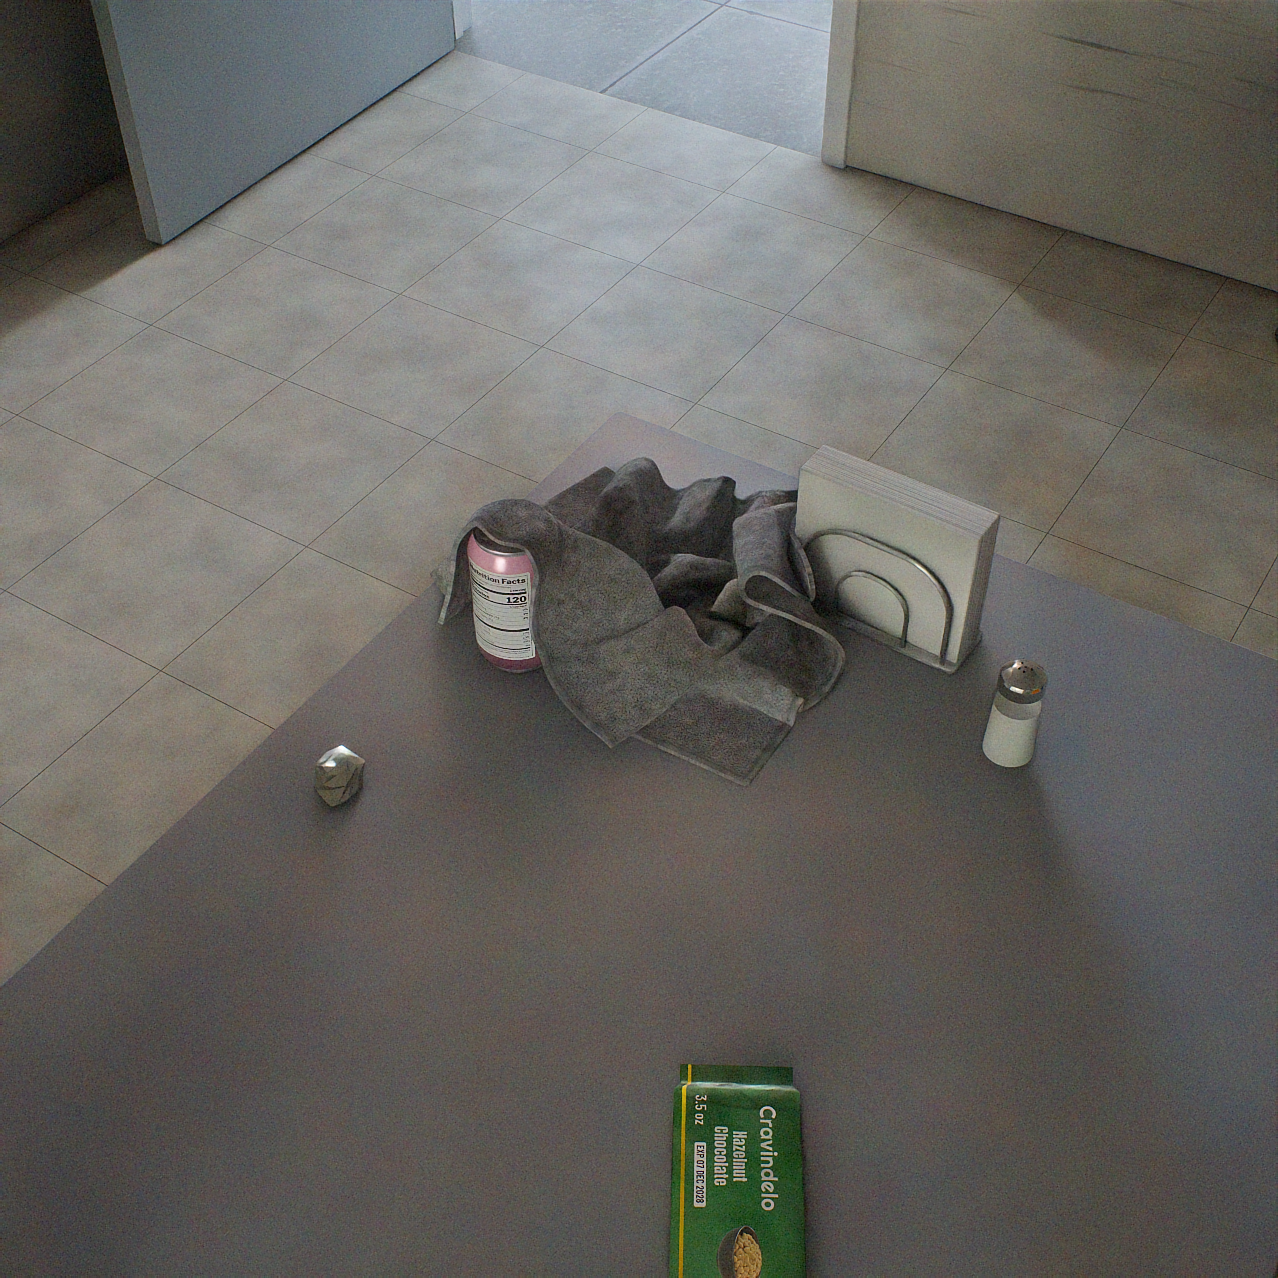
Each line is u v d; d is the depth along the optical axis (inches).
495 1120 39.78
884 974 42.68
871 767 47.68
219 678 90.62
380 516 100.27
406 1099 40.18
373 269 119.82
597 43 145.70
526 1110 39.96
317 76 130.03
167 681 90.47
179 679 90.58
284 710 88.91
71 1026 41.67
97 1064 40.90
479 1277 37.03
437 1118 39.82
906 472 103.08
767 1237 37.14
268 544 98.48
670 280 118.65
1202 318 114.99
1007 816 46.37
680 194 127.19
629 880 44.84
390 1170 38.87
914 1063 40.84
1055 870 45.03
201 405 108.27
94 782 85.35
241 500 101.39
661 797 46.91
